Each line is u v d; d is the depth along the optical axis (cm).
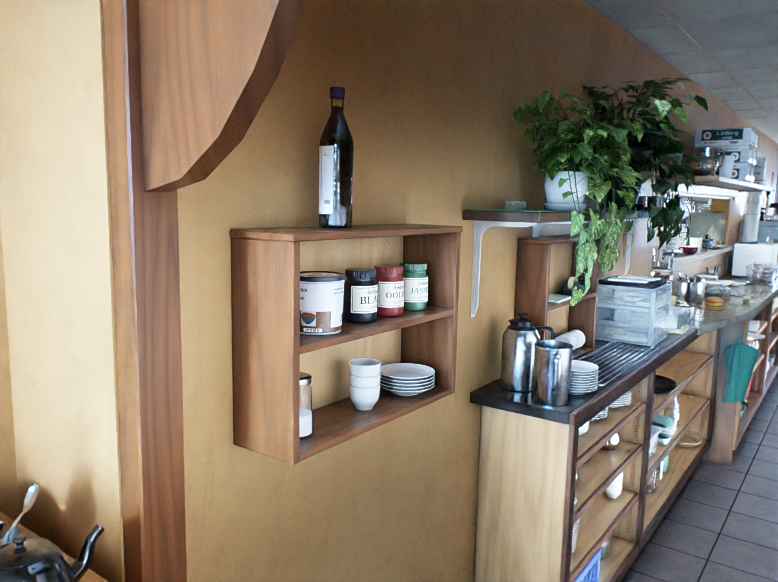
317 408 150.0
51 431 123.9
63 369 118.7
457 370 204.2
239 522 135.1
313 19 138.0
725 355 398.8
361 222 157.9
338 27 144.5
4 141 123.3
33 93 115.0
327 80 143.3
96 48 102.1
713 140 425.9
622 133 211.4
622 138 209.7
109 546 115.3
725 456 409.8
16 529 107.4
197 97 93.0
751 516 342.6
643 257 365.9
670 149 273.9
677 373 357.2
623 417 254.3
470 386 212.4
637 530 282.5
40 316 121.8
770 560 300.1
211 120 91.7
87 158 106.8
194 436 123.4
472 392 211.5
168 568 114.0
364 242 158.4
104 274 107.3
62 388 119.6
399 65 164.0
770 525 332.9
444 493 205.3
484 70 199.2
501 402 205.4
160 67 97.3
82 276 111.5
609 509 265.4
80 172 108.5
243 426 128.7
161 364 108.6
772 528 329.9
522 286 230.7
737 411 401.9
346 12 146.1
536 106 226.7
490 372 223.3
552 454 204.5
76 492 120.4
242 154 126.1
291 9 84.1
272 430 123.8
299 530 150.7
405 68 166.2
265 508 140.9
